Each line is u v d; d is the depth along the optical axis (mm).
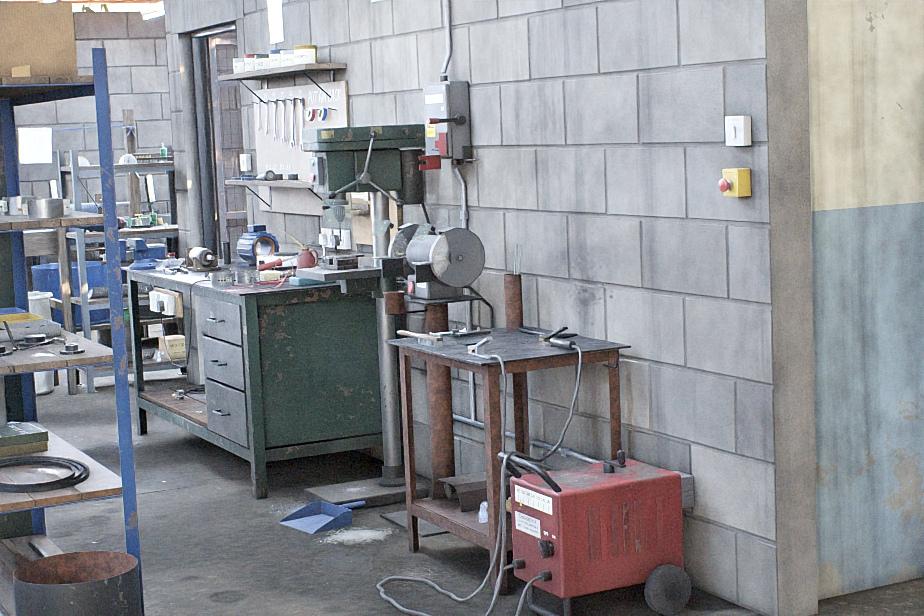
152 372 10255
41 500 4304
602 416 5492
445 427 6024
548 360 5115
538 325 5838
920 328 5007
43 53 4247
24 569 4211
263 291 6504
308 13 7512
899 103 4892
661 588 4798
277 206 8063
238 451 6735
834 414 4876
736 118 4623
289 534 5988
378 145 6286
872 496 4974
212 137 9399
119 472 7233
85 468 4642
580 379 5599
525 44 5729
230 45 9555
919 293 4993
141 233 9598
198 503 6557
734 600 4905
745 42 4604
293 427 6685
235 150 9628
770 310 4615
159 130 13889
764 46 4529
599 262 5420
